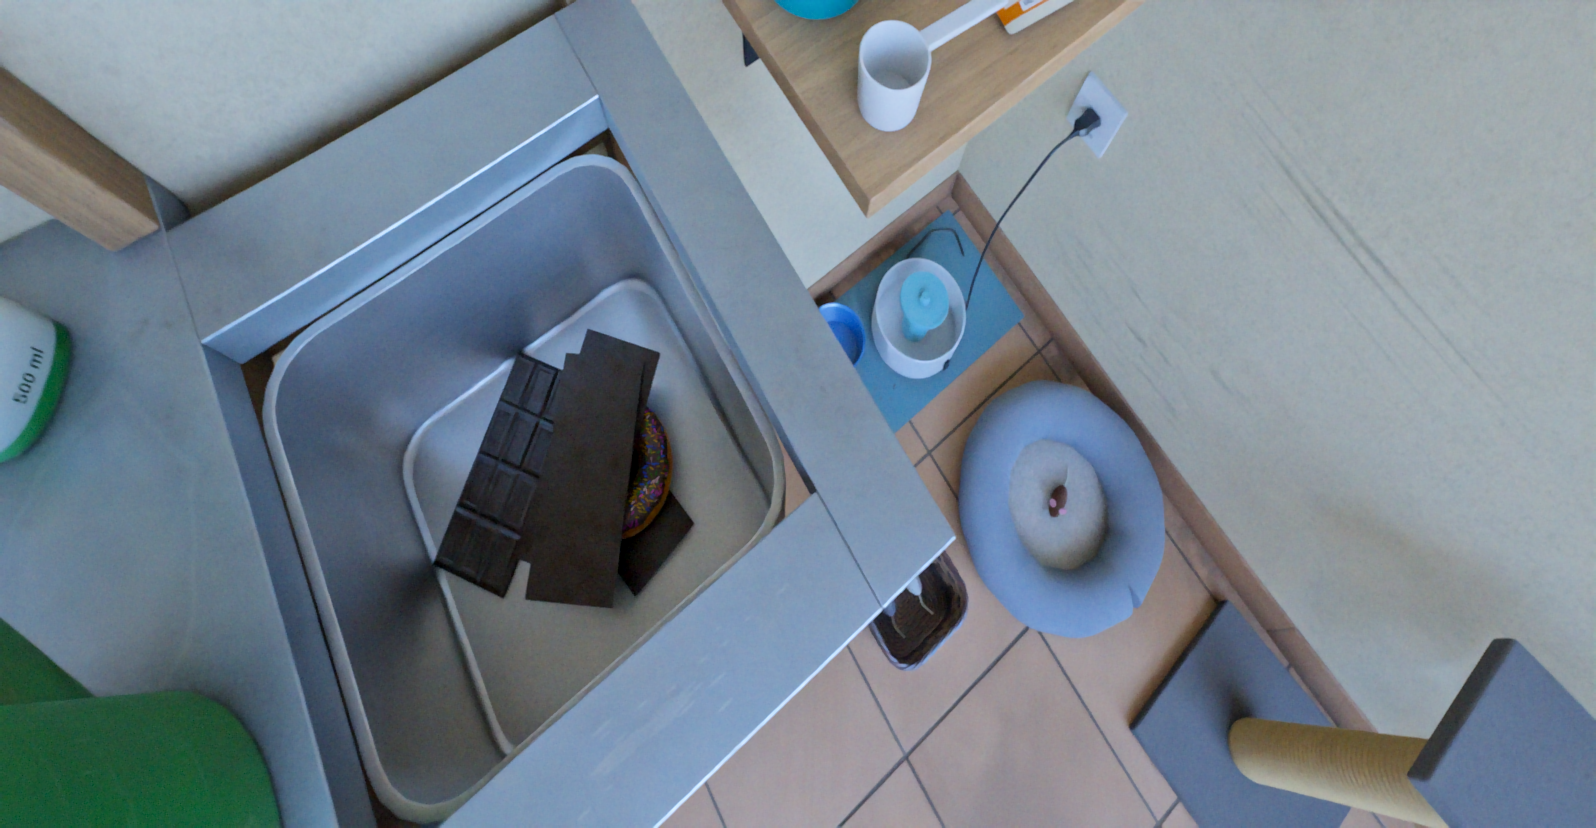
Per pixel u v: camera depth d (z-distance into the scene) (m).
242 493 0.366
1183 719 1.098
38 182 0.367
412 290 0.459
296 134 0.472
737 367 0.428
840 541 0.362
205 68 0.415
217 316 0.400
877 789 1.080
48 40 0.367
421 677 0.433
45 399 0.374
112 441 0.375
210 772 0.294
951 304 1.338
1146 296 1.074
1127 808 1.076
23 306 0.374
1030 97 1.112
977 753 1.099
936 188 1.376
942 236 1.417
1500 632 0.826
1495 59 0.606
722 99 0.745
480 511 0.538
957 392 1.306
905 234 1.421
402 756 0.374
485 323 0.533
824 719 1.112
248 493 0.369
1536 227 0.631
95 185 0.383
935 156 0.491
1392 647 0.964
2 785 0.230
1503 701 0.709
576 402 0.521
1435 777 0.685
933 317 1.226
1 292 0.403
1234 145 0.835
